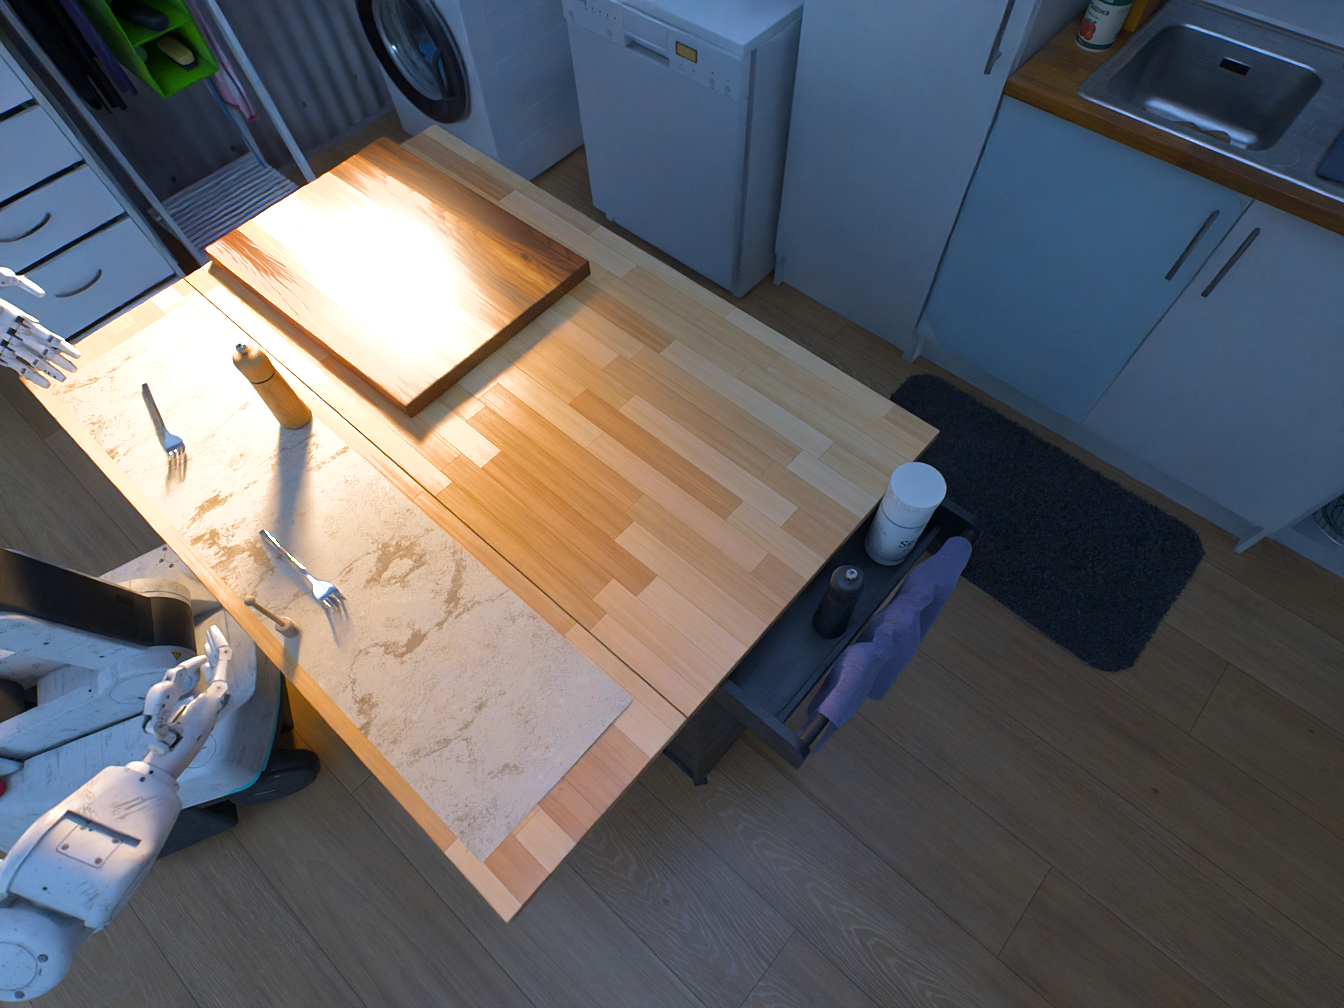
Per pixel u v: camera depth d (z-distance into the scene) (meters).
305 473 1.061
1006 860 1.609
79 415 1.123
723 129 1.880
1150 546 1.954
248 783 1.490
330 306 1.180
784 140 2.036
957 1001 1.489
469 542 1.002
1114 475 2.068
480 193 1.348
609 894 1.599
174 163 2.514
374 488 1.045
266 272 1.221
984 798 1.671
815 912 1.572
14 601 1.147
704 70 1.783
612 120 2.144
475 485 1.045
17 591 1.160
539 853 0.812
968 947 1.533
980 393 2.218
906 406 2.186
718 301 1.203
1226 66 1.555
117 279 2.102
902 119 1.723
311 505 1.035
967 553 1.006
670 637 0.929
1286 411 1.586
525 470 1.055
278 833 1.677
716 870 1.616
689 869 1.618
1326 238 1.327
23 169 1.801
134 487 1.058
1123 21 1.476
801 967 1.524
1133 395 1.810
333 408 1.120
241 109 2.187
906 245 1.962
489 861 0.809
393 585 0.972
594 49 1.995
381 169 1.342
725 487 1.033
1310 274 1.382
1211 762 1.695
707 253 2.268
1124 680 1.791
